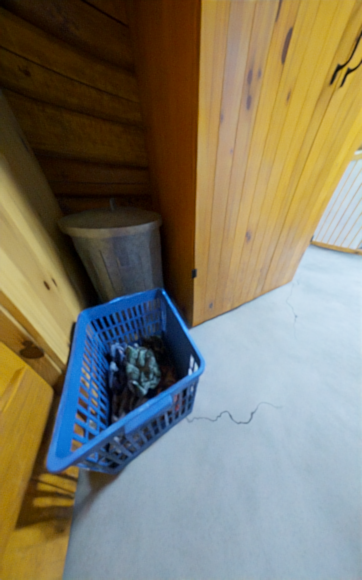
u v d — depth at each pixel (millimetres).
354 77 649
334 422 569
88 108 743
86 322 587
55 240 636
